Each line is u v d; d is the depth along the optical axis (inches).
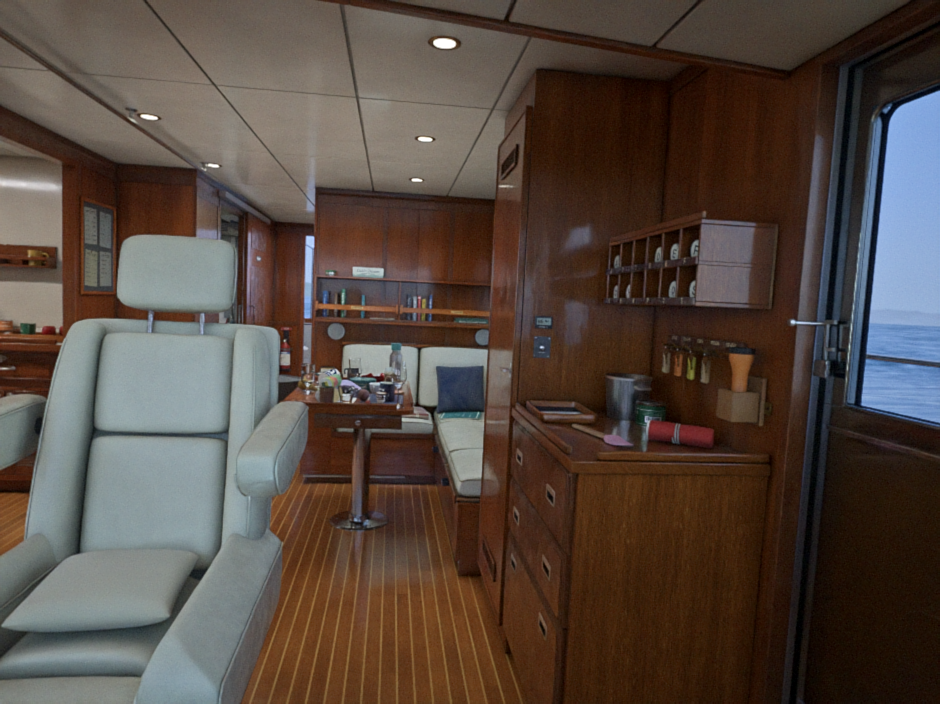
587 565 58.27
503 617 86.11
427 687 79.31
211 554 55.03
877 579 49.76
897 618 47.70
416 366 182.66
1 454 49.44
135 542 54.03
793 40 52.47
